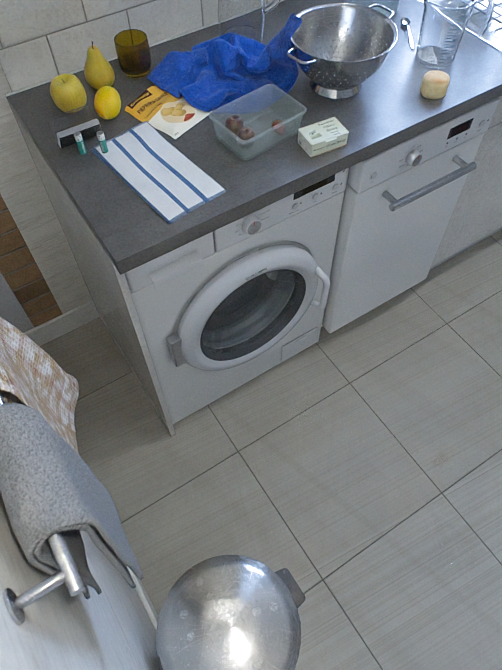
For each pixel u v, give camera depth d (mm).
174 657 991
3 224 1563
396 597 1536
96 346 1995
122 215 1087
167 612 1035
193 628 1007
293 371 1930
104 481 1724
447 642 1475
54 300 1890
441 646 1470
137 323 1260
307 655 1463
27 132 1273
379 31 1266
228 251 1297
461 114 1306
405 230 1641
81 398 1884
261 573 1069
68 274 1839
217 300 1334
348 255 1557
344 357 1958
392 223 1565
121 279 1123
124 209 1095
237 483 1717
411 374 1918
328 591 1547
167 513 1669
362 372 1925
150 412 1851
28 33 1235
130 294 1173
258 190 1121
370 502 1679
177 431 1813
